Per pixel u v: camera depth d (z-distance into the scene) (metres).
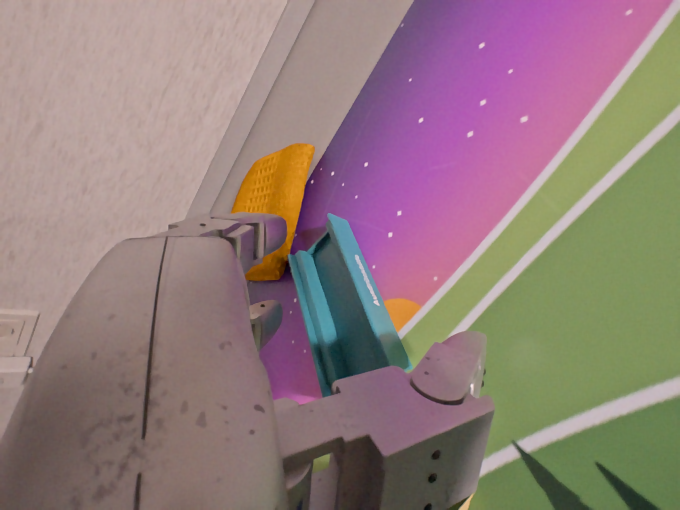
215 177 0.451
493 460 0.124
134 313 0.051
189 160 0.447
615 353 0.106
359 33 0.290
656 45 0.120
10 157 0.352
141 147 0.409
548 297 0.125
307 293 0.217
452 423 0.065
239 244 0.115
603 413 0.105
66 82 0.340
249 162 0.412
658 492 0.092
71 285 0.466
